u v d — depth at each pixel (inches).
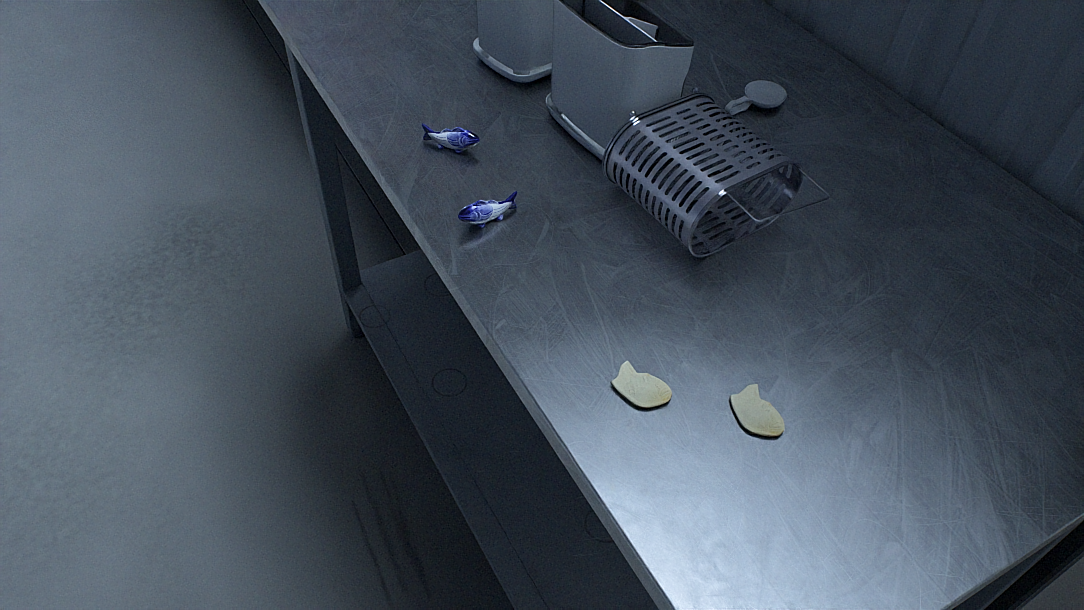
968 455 29.87
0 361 74.57
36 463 67.89
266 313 79.50
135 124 98.20
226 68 106.65
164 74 105.25
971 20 41.16
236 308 79.77
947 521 28.08
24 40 109.20
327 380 74.53
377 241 86.61
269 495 66.76
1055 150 38.88
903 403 31.30
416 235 37.32
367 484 67.75
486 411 64.43
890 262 36.37
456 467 61.06
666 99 38.11
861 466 29.40
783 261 36.16
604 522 28.50
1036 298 35.24
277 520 65.35
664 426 30.21
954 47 42.52
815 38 48.71
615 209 38.01
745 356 32.53
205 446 69.54
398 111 42.39
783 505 28.25
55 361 74.80
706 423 30.37
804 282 35.35
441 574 62.92
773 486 28.73
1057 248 37.38
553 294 34.35
